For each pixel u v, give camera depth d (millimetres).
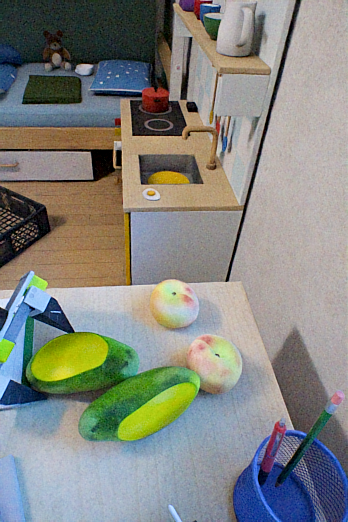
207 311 552
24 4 2302
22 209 1799
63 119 1892
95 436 354
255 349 505
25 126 1898
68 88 2052
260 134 844
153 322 531
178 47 1671
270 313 859
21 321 412
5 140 1906
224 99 779
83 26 2416
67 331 468
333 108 579
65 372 413
